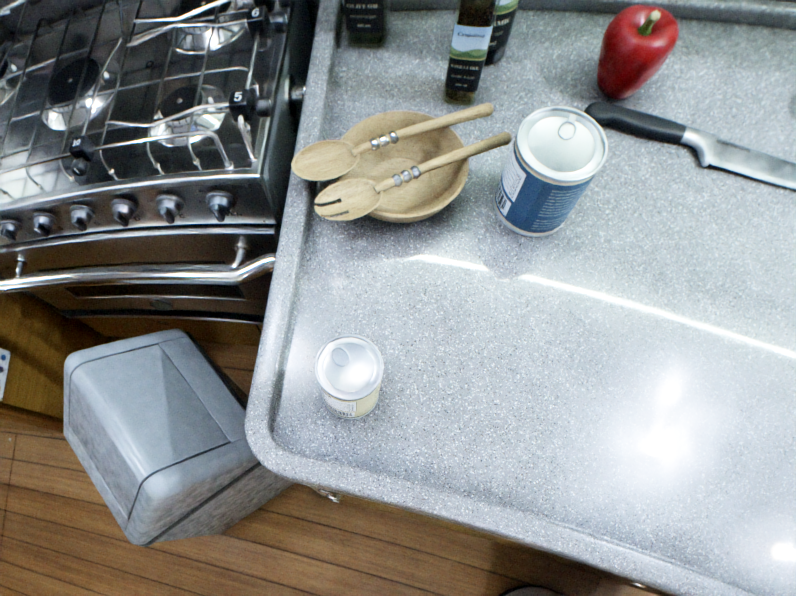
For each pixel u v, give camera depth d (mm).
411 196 440
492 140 337
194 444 795
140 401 788
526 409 445
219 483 884
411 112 375
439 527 1273
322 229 504
